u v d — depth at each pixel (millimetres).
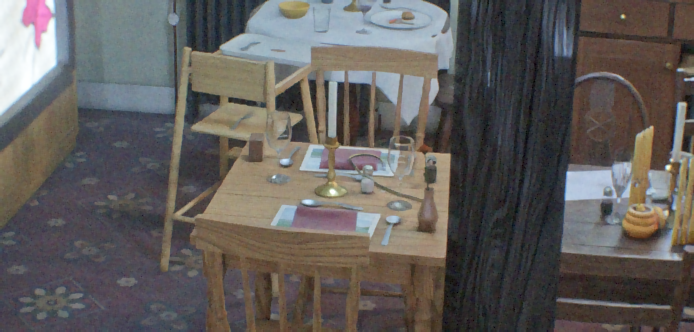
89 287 5047
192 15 6488
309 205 3949
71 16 792
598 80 4563
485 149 1542
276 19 5722
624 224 3805
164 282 5105
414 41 5473
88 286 5054
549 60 1491
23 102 736
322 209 3890
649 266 3211
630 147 5958
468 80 1514
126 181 5986
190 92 6595
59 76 782
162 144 6404
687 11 5690
